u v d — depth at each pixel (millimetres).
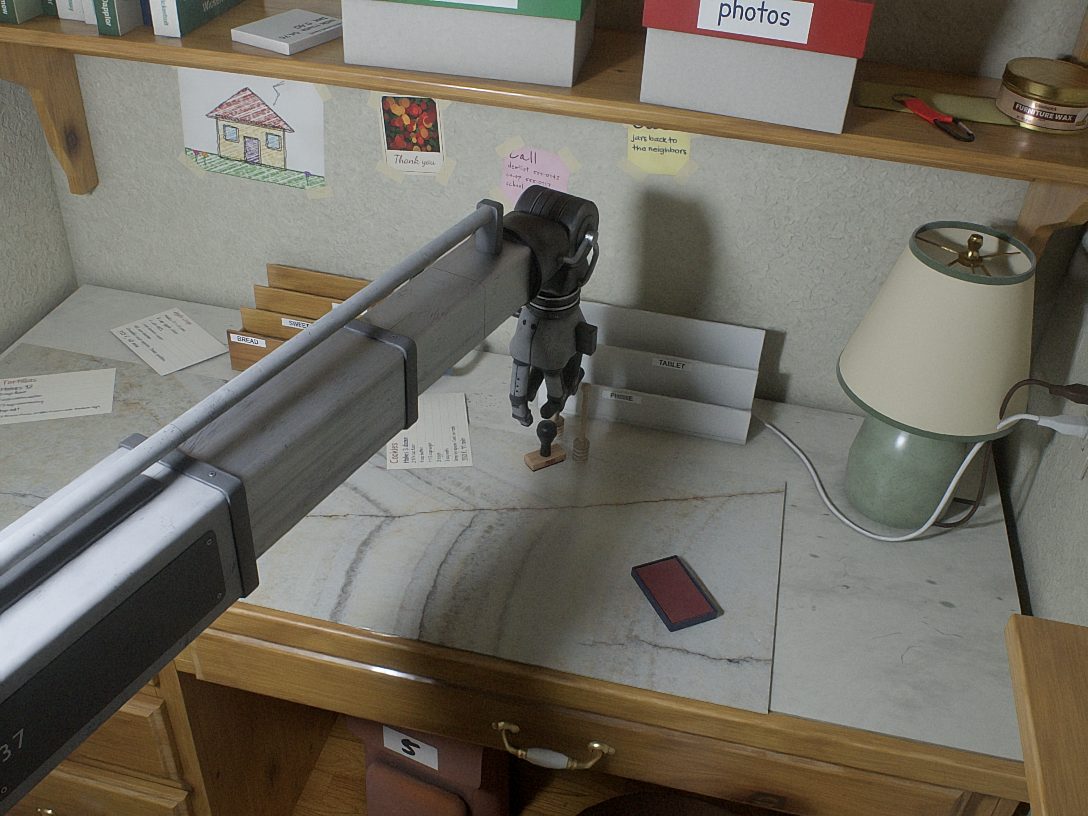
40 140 1450
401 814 1612
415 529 1183
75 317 1503
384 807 1623
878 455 1198
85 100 1410
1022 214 1203
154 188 1467
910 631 1101
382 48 1043
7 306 1445
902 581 1161
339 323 772
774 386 1427
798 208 1277
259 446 703
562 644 1059
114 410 1328
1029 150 971
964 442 1096
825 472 1309
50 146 1386
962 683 1048
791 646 1077
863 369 1134
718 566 1161
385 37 1036
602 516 1217
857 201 1255
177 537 622
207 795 1359
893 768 992
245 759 1469
